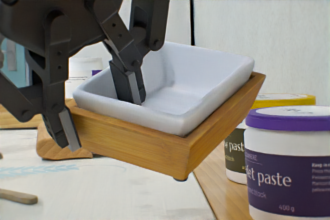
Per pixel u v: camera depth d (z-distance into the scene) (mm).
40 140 874
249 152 533
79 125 399
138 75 398
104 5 337
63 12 333
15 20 319
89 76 1761
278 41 1013
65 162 865
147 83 454
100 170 797
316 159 494
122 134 381
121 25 355
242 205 599
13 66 3038
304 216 502
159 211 584
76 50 354
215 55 454
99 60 1785
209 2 1886
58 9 330
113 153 402
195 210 583
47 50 336
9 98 341
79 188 695
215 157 870
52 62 340
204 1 2013
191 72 462
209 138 387
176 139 361
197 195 643
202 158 398
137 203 617
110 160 869
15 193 647
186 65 465
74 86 1764
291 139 498
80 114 390
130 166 819
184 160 367
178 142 359
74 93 394
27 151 976
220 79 451
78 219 565
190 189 672
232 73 416
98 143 403
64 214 584
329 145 493
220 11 1659
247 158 540
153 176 748
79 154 884
